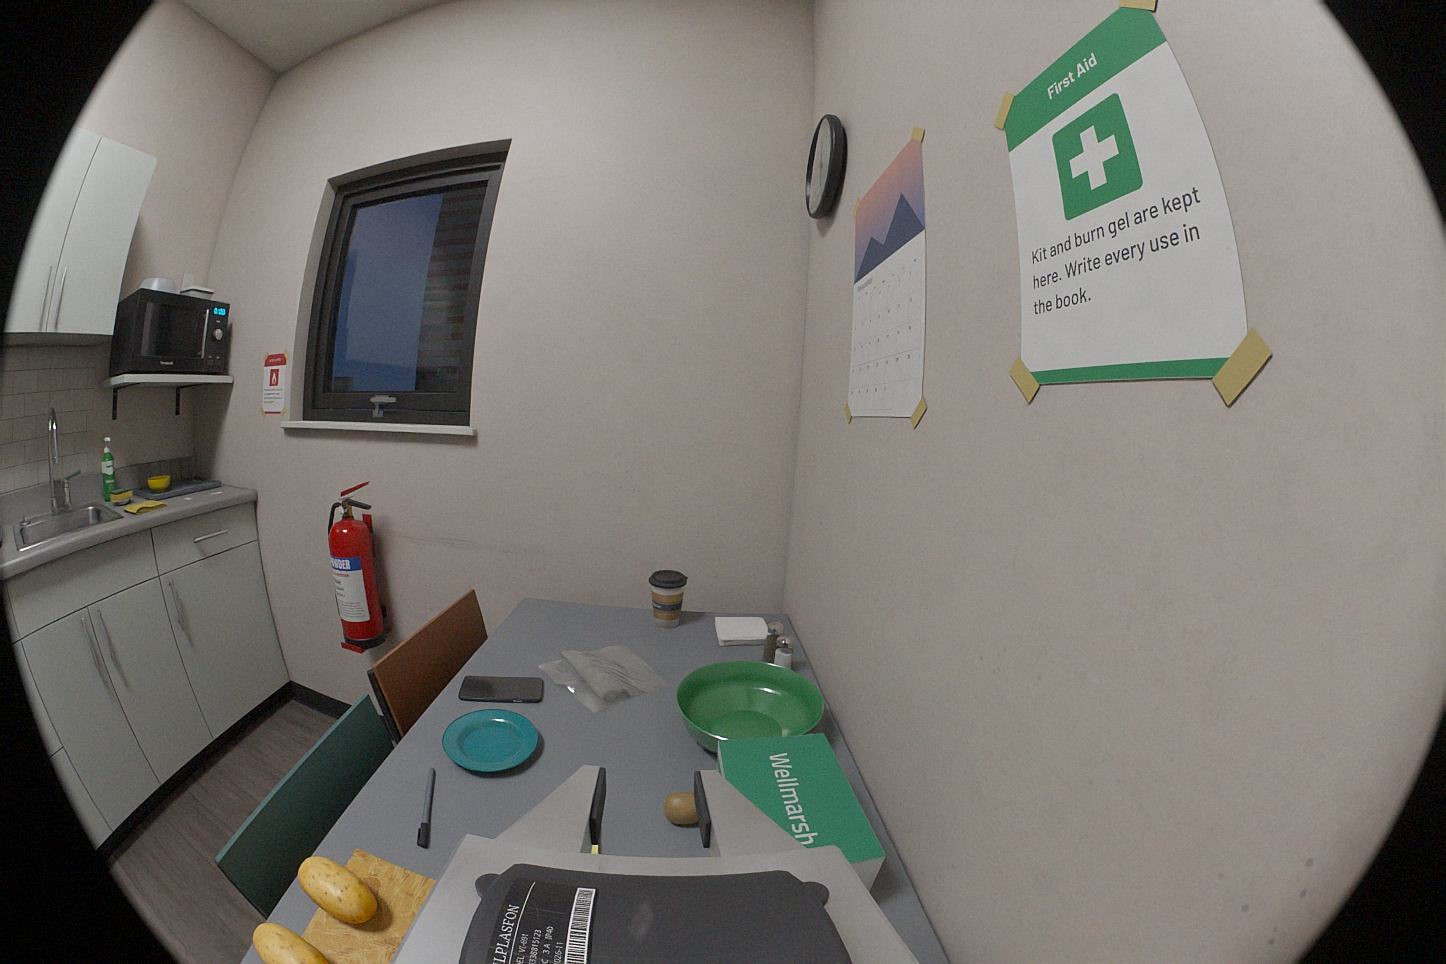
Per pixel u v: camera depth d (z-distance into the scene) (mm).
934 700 418
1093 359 245
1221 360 141
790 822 347
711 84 1053
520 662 780
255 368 993
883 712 534
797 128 1094
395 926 192
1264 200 87
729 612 1235
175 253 651
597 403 1140
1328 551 72
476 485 1133
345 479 1086
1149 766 150
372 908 186
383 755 474
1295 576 90
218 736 659
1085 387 256
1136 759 162
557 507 1161
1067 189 244
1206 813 96
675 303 1129
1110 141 187
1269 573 107
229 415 992
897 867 377
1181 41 88
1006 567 338
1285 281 89
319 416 1115
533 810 95
